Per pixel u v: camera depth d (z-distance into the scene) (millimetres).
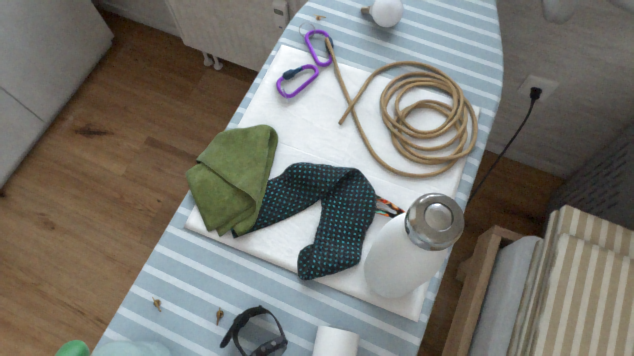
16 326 1362
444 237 300
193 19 1438
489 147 1558
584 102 1193
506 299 916
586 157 1399
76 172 1567
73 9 1487
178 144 1607
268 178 589
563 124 1307
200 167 598
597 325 759
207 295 538
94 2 1843
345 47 684
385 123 620
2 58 1313
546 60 1120
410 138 618
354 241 556
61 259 1444
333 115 634
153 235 1472
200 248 561
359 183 585
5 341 1345
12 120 1428
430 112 633
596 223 853
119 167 1573
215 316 528
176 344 516
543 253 875
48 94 1525
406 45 684
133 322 526
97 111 1667
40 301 1391
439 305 1373
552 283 787
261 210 573
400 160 605
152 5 1694
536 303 829
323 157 608
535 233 1460
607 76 1084
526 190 1521
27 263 1440
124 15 1833
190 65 1746
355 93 648
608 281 787
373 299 531
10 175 1563
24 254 1452
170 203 1517
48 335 1351
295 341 516
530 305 836
